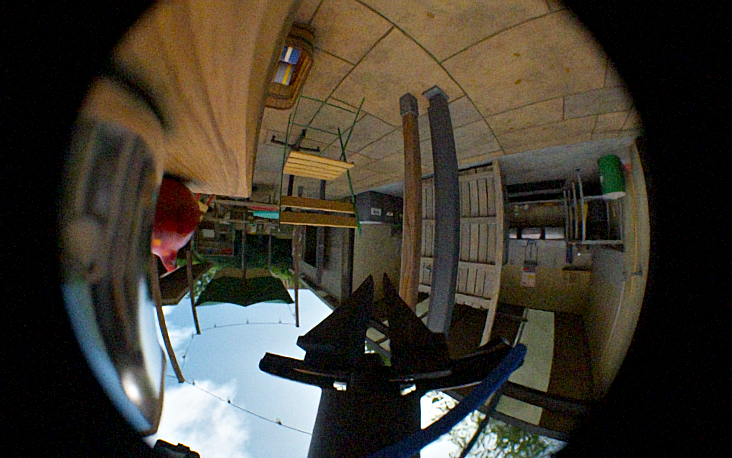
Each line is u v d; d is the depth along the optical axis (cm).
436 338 6.9
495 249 148.4
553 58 27.8
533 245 251.3
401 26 43.0
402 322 8.5
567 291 177.2
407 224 84.5
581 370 61.9
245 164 9.5
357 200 365.3
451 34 41.5
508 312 260.7
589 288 134.5
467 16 30.5
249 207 638.8
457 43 45.1
